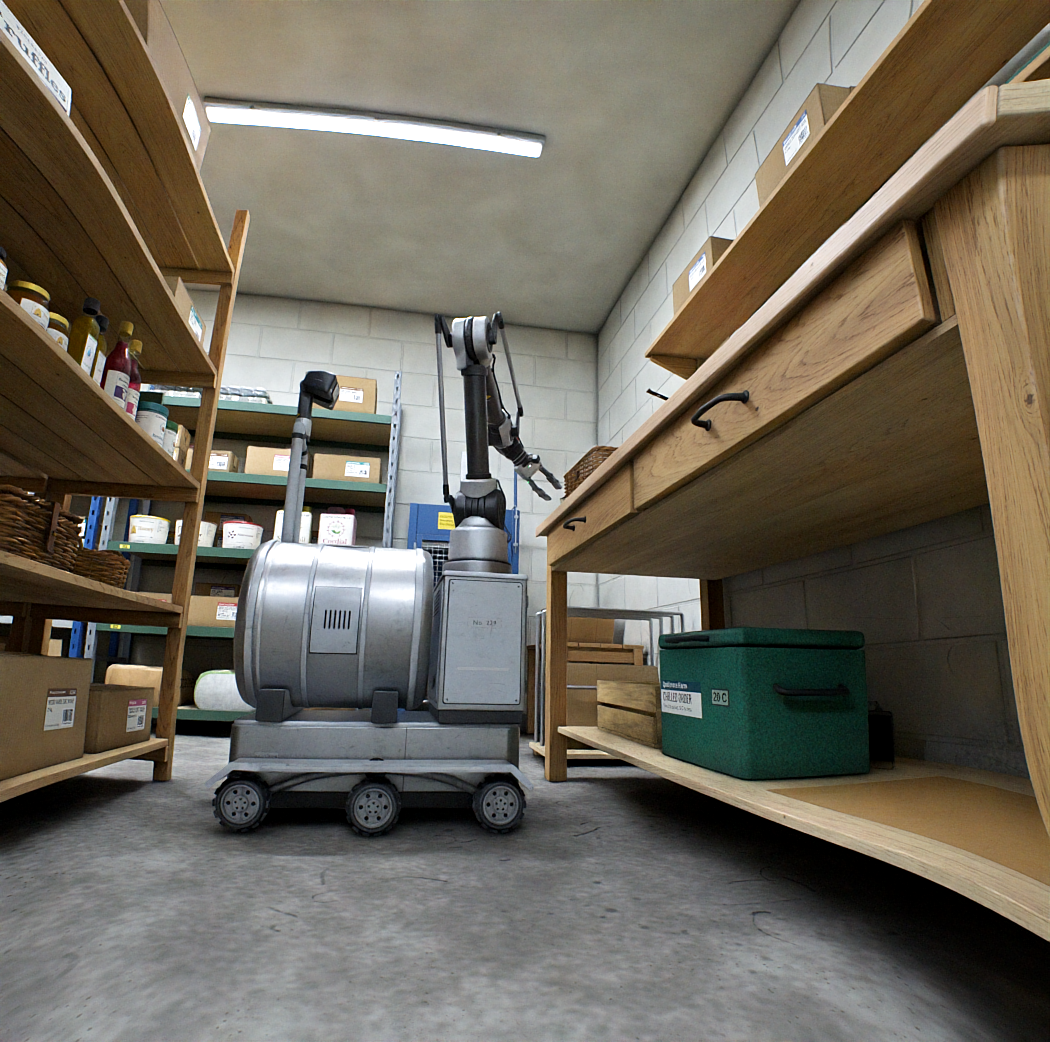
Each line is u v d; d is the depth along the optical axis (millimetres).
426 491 3889
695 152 2750
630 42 2213
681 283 2335
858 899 961
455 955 781
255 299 3974
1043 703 480
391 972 722
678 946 812
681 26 2139
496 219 3258
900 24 1623
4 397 1271
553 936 852
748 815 1628
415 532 3323
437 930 863
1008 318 528
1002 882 568
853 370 733
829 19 1897
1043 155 559
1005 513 524
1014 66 1327
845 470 1054
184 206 1801
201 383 2039
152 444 1585
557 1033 596
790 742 1174
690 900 996
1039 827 776
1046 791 478
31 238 1346
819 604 1843
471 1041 579
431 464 3937
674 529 1531
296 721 1433
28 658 1119
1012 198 545
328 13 2127
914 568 1487
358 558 1573
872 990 693
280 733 1416
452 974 725
